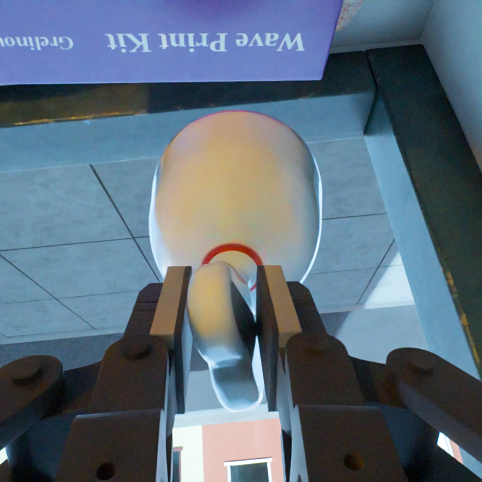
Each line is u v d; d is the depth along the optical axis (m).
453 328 0.288
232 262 0.135
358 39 0.402
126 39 0.218
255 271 0.139
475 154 0.342
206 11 0.208
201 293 0.098
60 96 0.400
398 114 0.367
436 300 0.309
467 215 0.314
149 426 0.057
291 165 0.156
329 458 0.053
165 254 0.144
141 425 0.058
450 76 0.369
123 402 0.068
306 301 0.109
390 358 0.080
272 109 0.395
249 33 0.221
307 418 0.059
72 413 0.073
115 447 0.054
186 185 0.143
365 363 0.086
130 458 0.053
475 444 0.064
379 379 0.082
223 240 0.136
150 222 0.158
